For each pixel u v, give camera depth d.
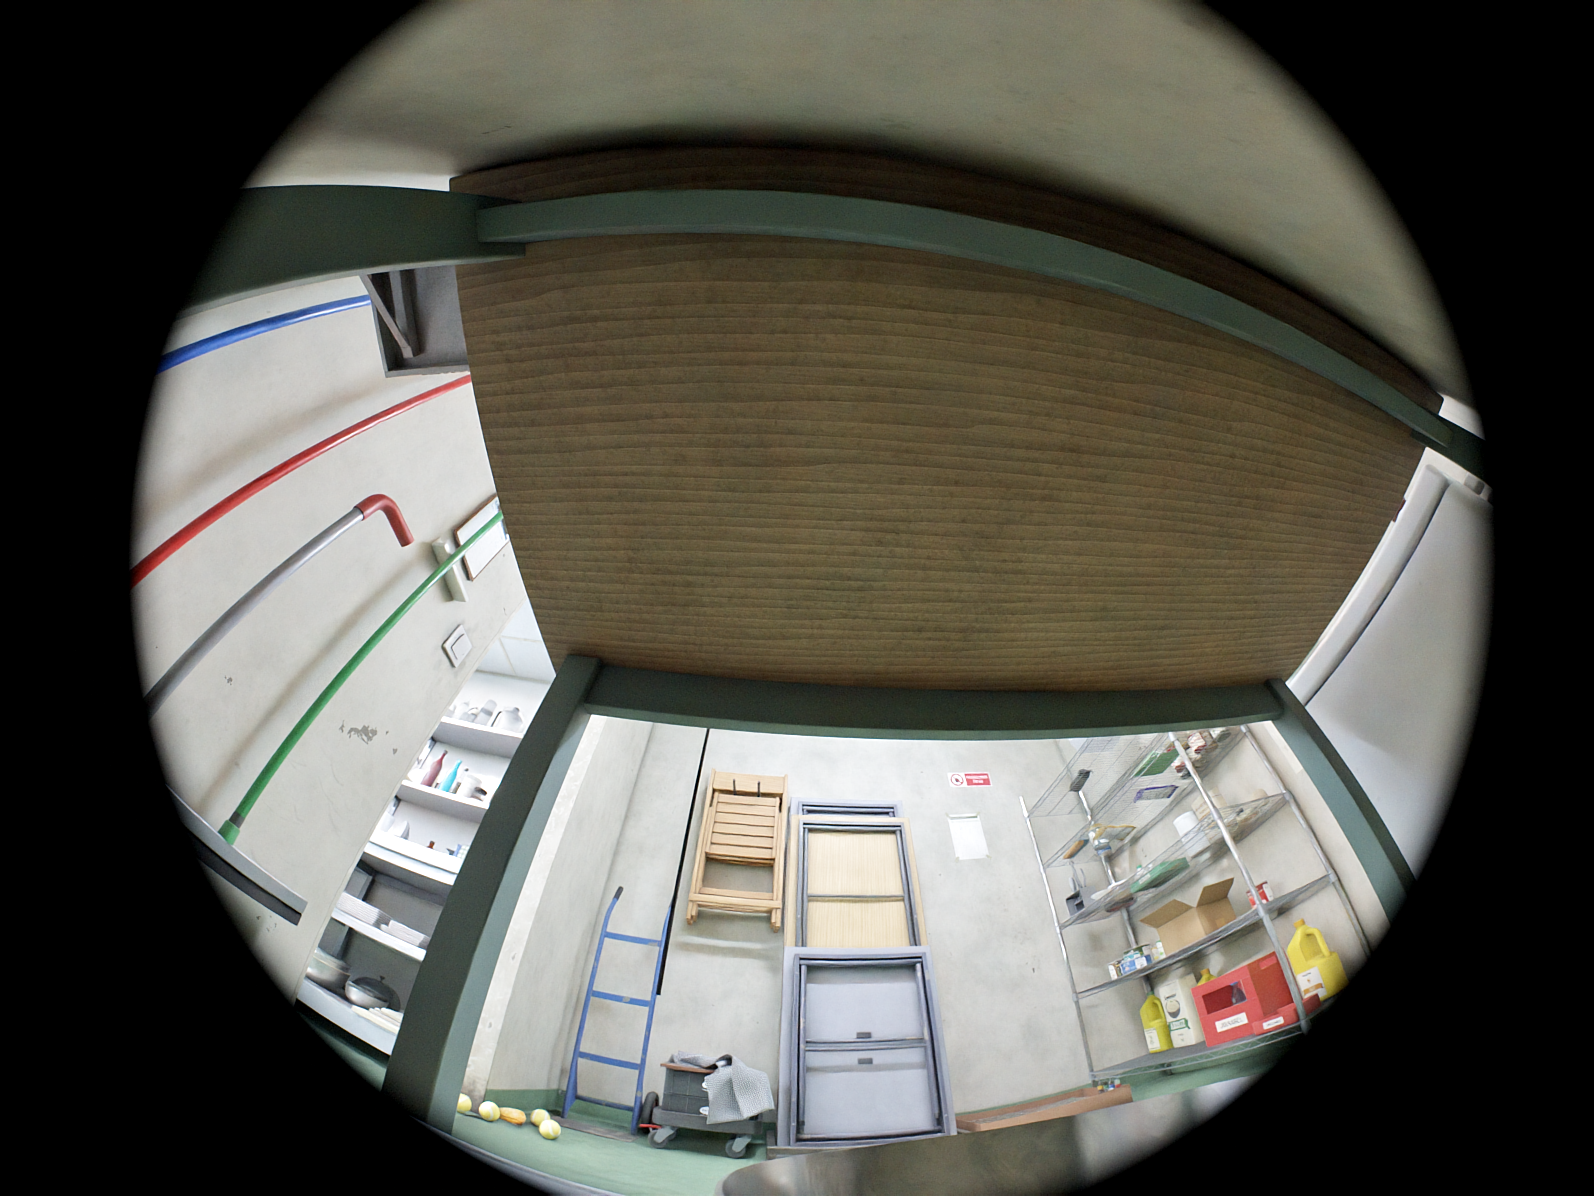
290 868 0.471
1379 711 0.458
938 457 0.431
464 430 1.034
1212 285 0.319
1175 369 0.368
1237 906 1.308
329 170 0.175
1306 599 0.529
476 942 0.283
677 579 0.516
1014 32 0.106
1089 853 2.189
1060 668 0.594
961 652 0.575
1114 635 0.561
